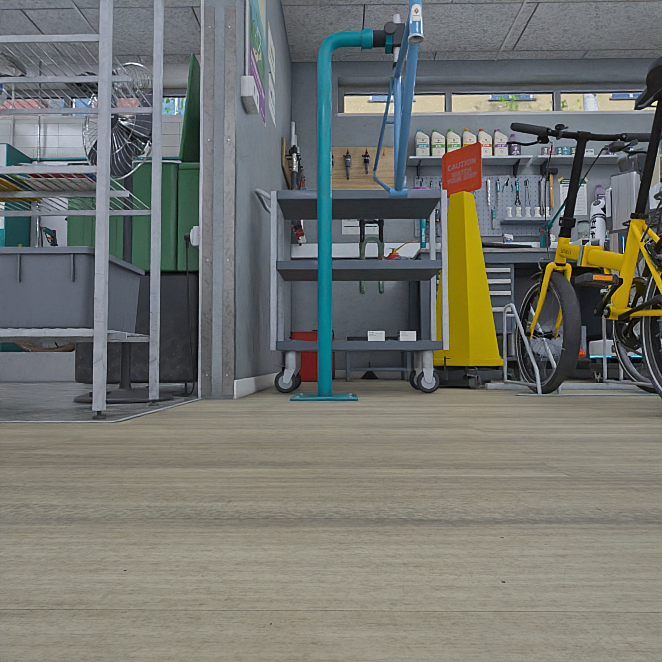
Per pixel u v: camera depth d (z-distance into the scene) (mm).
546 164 4406
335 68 4585
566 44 4346
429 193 2429
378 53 4466
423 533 456
